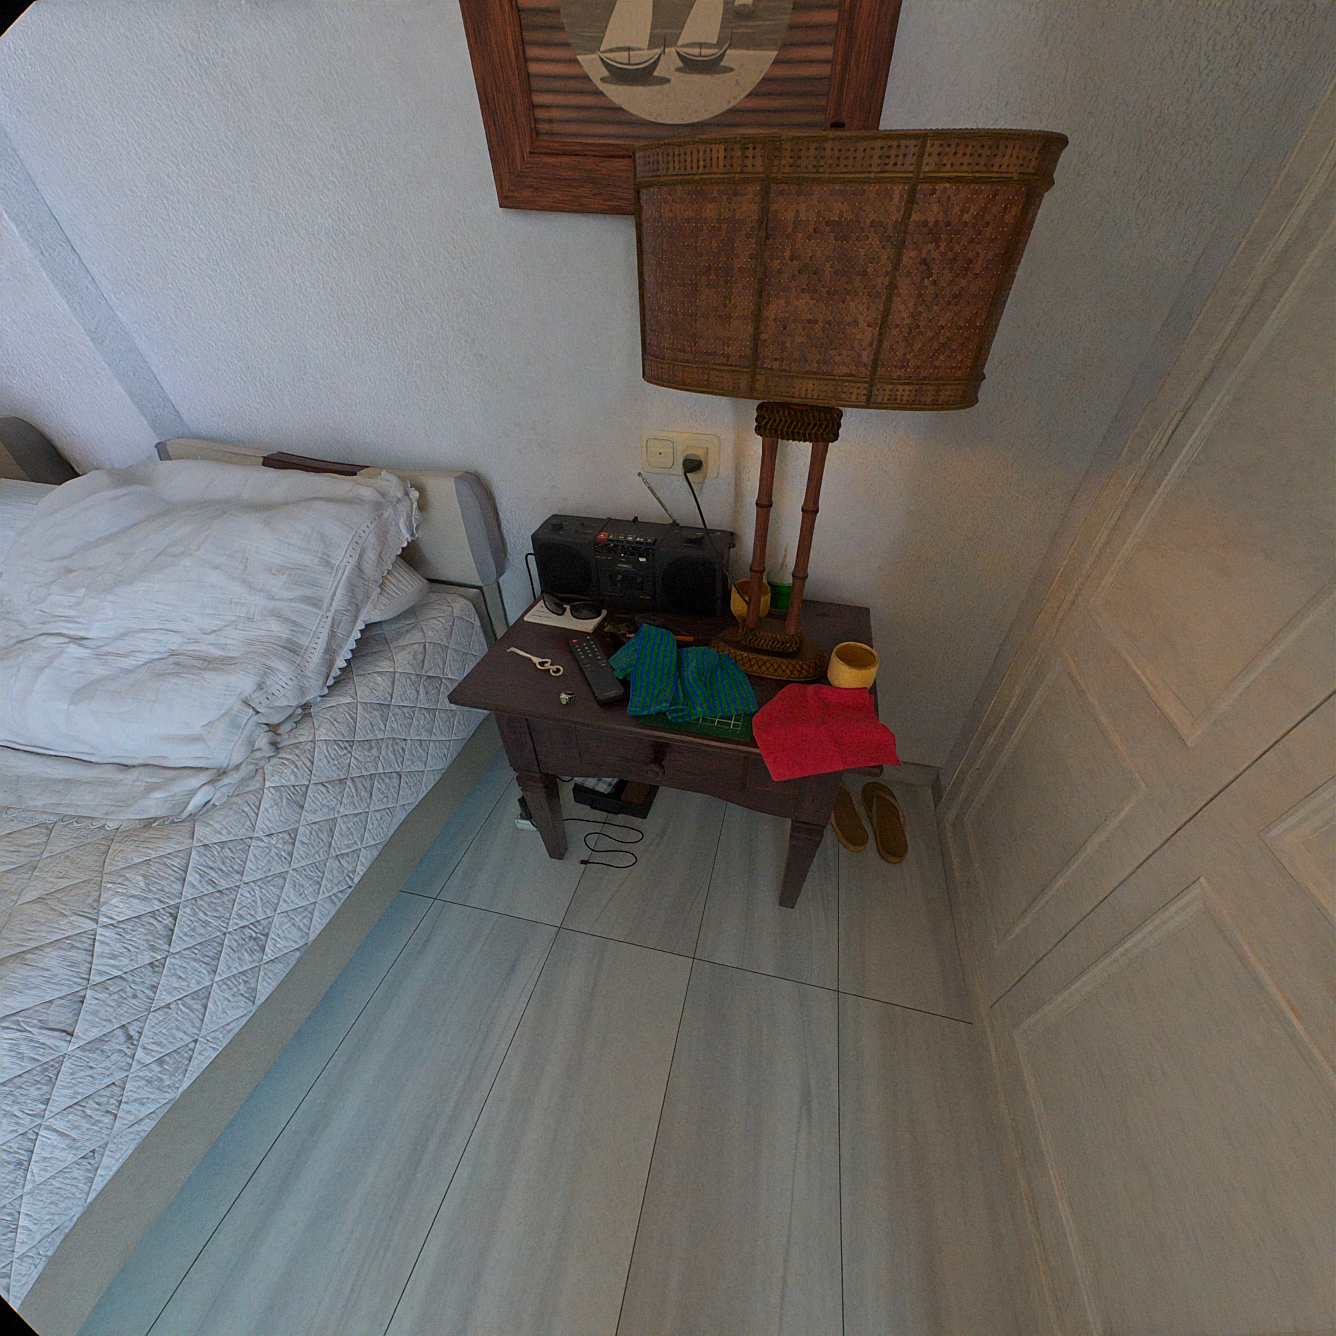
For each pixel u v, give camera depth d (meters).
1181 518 0.666
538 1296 0.734
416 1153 0.838
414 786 1.056
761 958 1.076
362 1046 0.942
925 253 0.501
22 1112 0.566
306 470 1.109
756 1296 0.739
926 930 1.133
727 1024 0.981
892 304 0.527
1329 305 0.534
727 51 0.693
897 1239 0.783
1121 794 0.694
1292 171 0.598
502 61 0.735
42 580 0.760
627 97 0.736
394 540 0.964
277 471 0.917
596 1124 0.865
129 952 0.626
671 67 0.711
